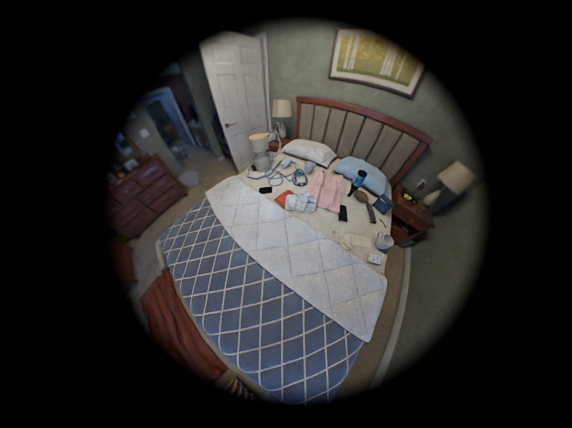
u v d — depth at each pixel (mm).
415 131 608
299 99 1008
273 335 326
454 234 591
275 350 286
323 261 529
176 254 470
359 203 823
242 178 921
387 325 693
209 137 1747
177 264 437
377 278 456
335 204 788
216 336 285
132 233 857
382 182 831
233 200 728
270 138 1384
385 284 445
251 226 623
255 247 549
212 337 281
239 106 1075
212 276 443
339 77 692
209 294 390
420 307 571
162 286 445
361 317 361
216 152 2074
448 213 736
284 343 308
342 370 230
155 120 2652
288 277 471
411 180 962
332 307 395
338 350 288
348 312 379
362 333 314
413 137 654
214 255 509
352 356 266
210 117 1520
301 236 602
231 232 584
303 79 868
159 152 1071
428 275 687
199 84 997
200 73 888
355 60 515
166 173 1096
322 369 239
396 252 1194
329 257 538
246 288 438
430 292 570
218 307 364
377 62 446
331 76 717
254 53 697
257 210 691
